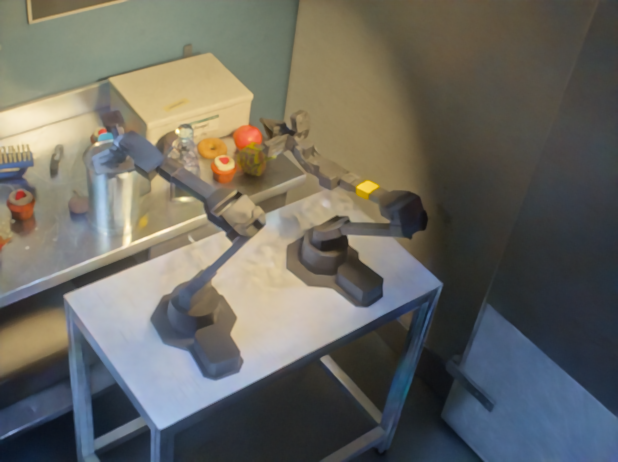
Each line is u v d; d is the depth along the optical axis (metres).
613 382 2.444
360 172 3.171
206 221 2.543
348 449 2.870
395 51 2.805
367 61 2.930
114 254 2.383
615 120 2.145
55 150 2.624
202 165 2.679
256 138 2.708
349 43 2.971
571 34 2.259
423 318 2.556
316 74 3.177
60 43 2.607
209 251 2.474
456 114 2.686
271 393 3.165
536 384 2.694
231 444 2.992
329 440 3.052
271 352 2.240
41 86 2.657
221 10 2.917
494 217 2.710
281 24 3.130
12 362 2.664
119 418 3.012
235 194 2.004
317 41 3.106
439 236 2.947
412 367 2.728
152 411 2.070
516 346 2.706
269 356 2.230
